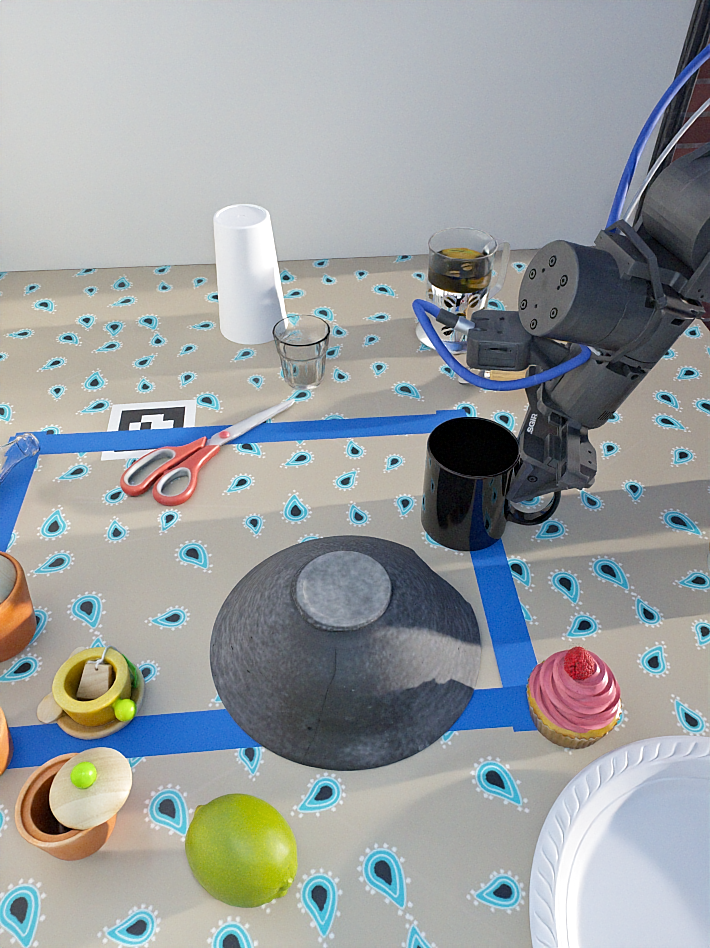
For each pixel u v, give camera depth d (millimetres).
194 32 858
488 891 464
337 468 745
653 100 954
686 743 513
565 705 505
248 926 451
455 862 476
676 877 470
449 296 848
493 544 670
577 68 920
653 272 461
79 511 703
